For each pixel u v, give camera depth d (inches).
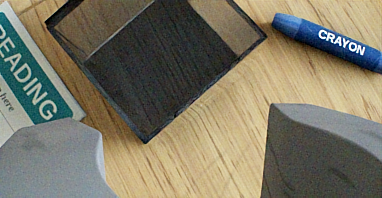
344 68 10.80
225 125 10.76
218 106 10.82
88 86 11.01
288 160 4.07
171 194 10.63
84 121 10.92
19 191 2.50
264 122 10.73
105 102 10.95
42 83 10.96
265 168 5.17
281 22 10.49
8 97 10.96
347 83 10.75
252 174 10.61
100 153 3.33
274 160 4.64
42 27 11.24
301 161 3.87
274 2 11.05
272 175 4.73
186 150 10.74
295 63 10.86
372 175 2.91
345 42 10.32
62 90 10.91
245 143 10.70
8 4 11.27
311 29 10.39
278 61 10.88
